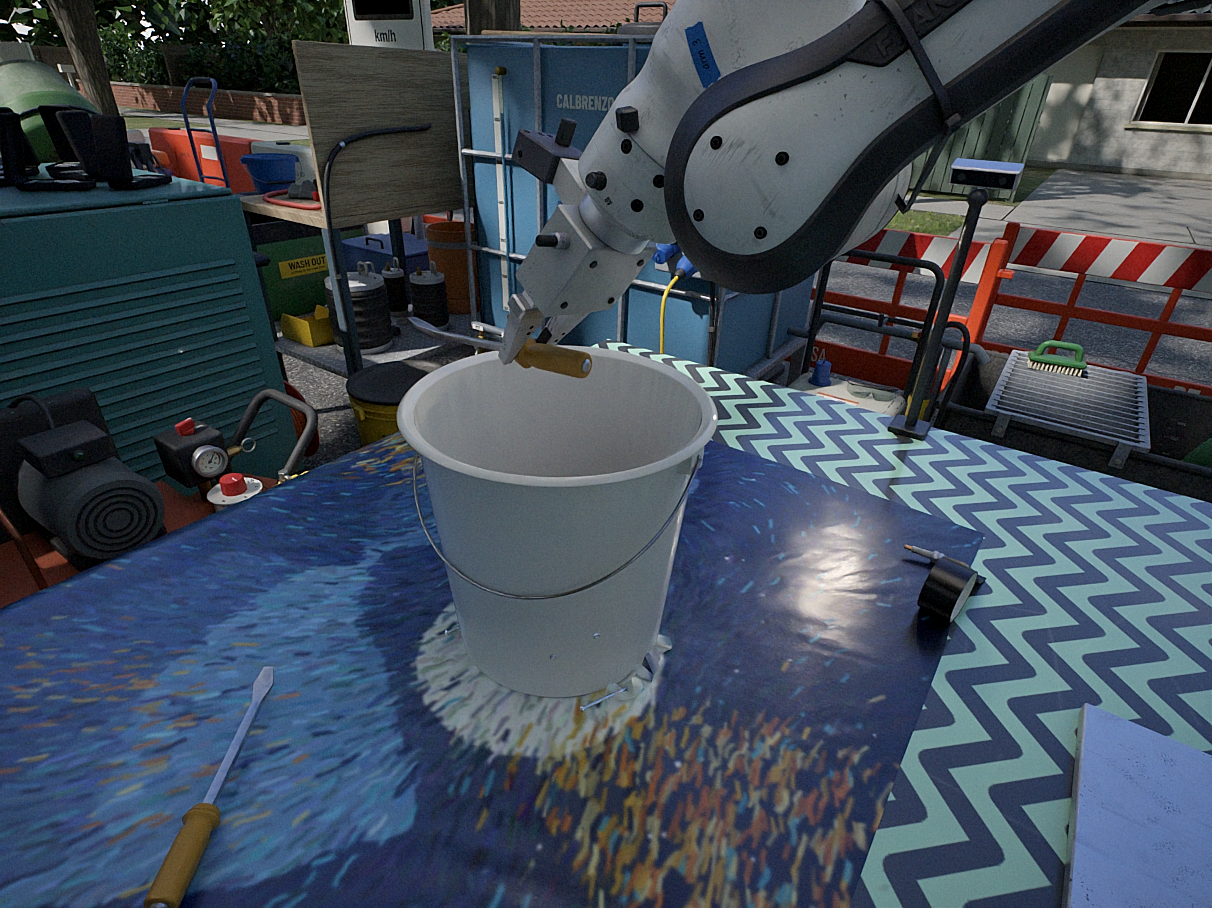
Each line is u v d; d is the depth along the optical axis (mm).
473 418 674
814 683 649
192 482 1229
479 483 489
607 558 529
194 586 739
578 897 471
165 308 1430
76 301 1300
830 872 493
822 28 344
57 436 1067
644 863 494
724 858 499
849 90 267
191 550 788
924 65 251
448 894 470
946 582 705
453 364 642
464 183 2169
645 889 478
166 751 560
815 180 281
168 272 1414
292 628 689
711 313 1815
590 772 557
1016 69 246
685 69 365
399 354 2444
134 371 1424
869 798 545
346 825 511
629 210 420
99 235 1297
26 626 673
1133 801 535
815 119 273
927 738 599
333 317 2365
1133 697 649
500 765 560
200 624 689
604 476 468
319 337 2479
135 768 546
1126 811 528
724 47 351
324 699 612
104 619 690
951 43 250
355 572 769
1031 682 661
